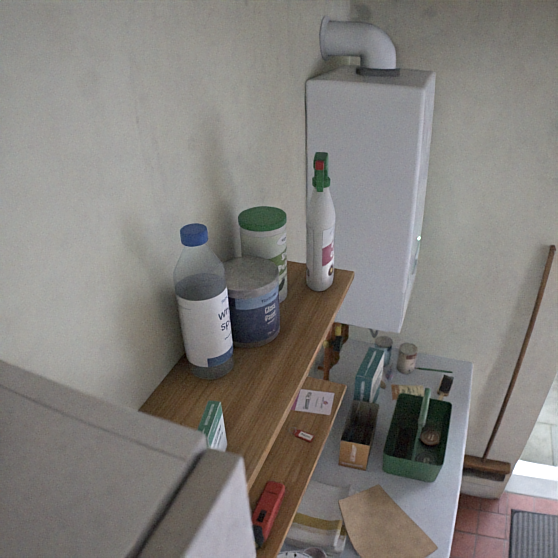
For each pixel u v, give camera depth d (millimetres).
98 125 520
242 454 632
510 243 1661
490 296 1798
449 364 1976
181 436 219
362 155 1199
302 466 998
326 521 1343
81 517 179
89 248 549
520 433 2079
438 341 1991
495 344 1895
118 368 643
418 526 1337
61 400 238
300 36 1068
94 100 503
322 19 1196
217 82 756
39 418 227
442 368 1958
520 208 1582
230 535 218
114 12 493
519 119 1431
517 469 2495
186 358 804
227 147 836
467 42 1367
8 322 445
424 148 1253
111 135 545
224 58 760
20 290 455
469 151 1552
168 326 755
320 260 931
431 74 1296
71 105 471
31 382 250
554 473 2435
